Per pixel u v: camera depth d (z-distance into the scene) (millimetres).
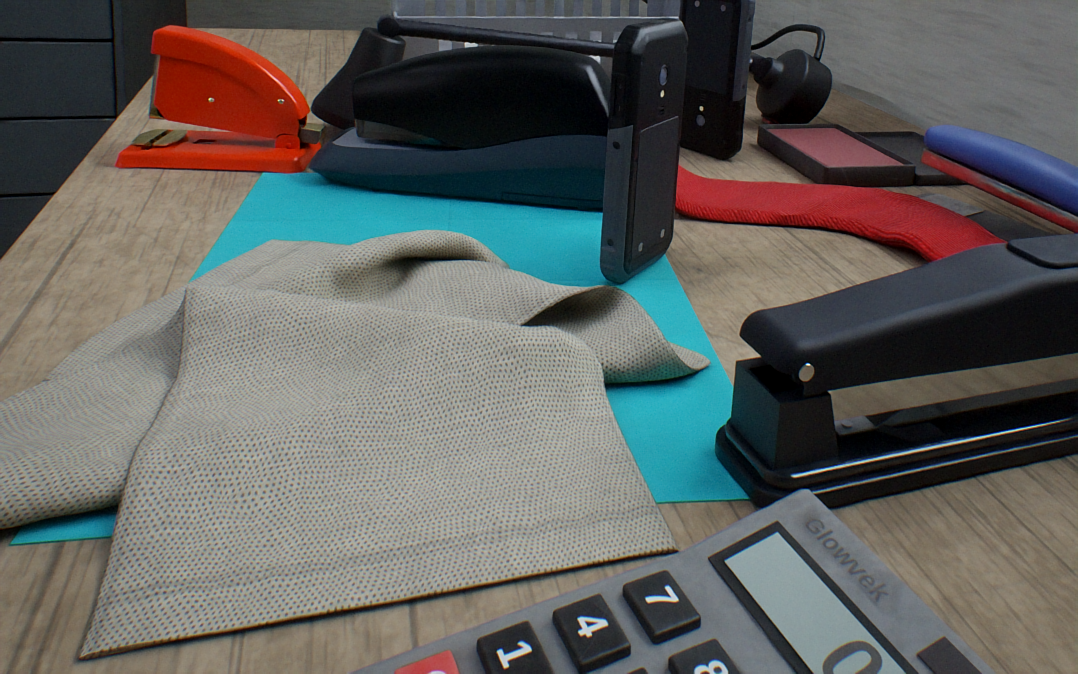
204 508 291
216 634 254
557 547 287
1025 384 363
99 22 1349
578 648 232
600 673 229
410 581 271
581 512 302
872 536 306
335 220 534
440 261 433
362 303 412
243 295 382
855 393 330
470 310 395
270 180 593
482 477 316
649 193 474
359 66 679
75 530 288
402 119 579
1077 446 359
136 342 390
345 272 406
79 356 378
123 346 387
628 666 231
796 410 312
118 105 1379
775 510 277
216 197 560
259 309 376
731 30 675
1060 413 363
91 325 407
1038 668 261
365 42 681
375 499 303
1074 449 358
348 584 269
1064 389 381
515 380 350
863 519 313
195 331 370
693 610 244
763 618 244
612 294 407
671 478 325
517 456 327
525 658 228
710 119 697
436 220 542
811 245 543
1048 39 703
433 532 290
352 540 285
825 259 524
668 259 508
